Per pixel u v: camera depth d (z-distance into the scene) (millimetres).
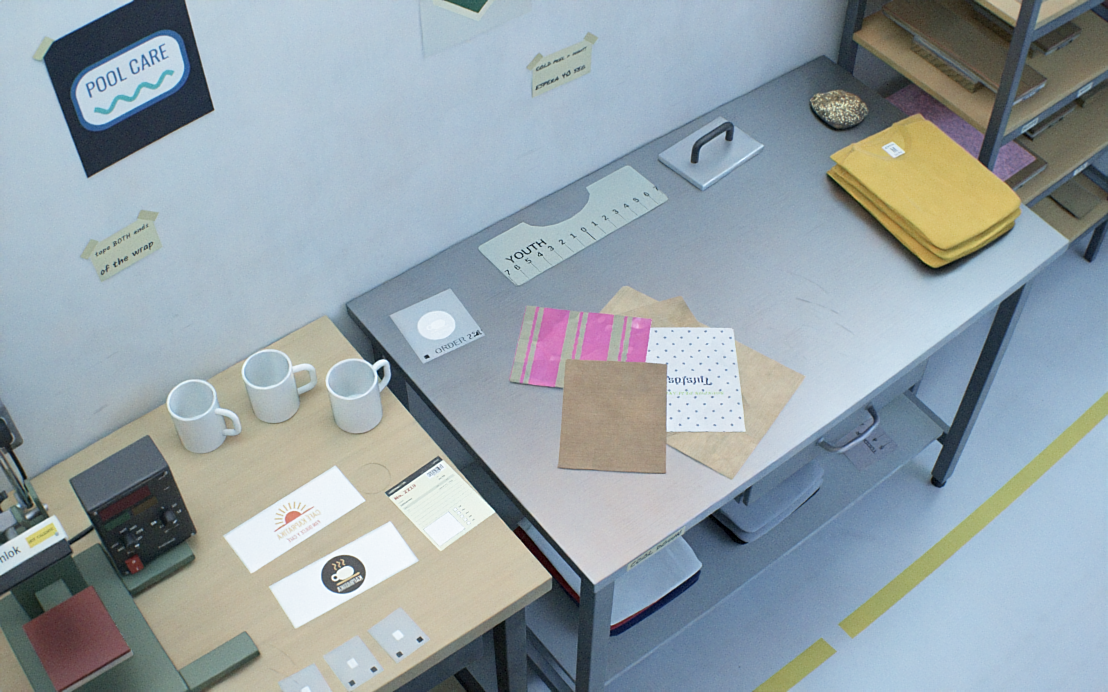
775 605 2802
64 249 1755
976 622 2755
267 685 1773
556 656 2516
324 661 1800
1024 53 2267
